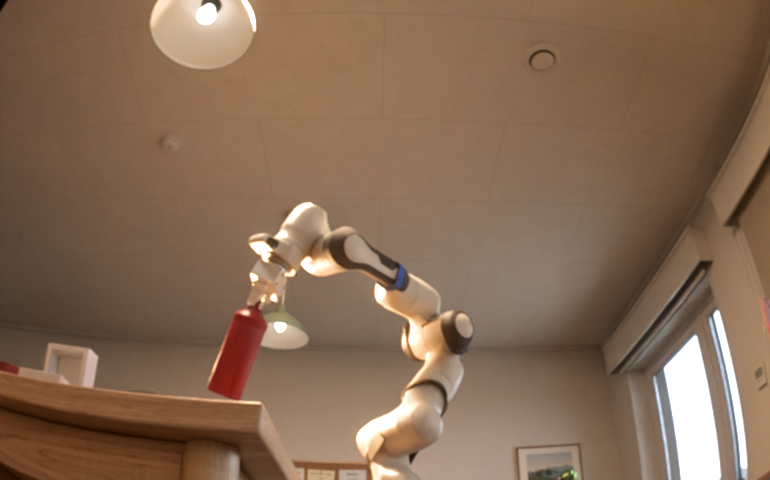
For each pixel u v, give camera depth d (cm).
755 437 233.8
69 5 207.7
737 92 245.6
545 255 366.9
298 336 298.5
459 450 426.5
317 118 274.0
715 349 317.2
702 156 286.7
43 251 367.5
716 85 244.2
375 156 295.5
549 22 225.8
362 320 438.9
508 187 313.8
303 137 284.3
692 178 302.0
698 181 303.8
